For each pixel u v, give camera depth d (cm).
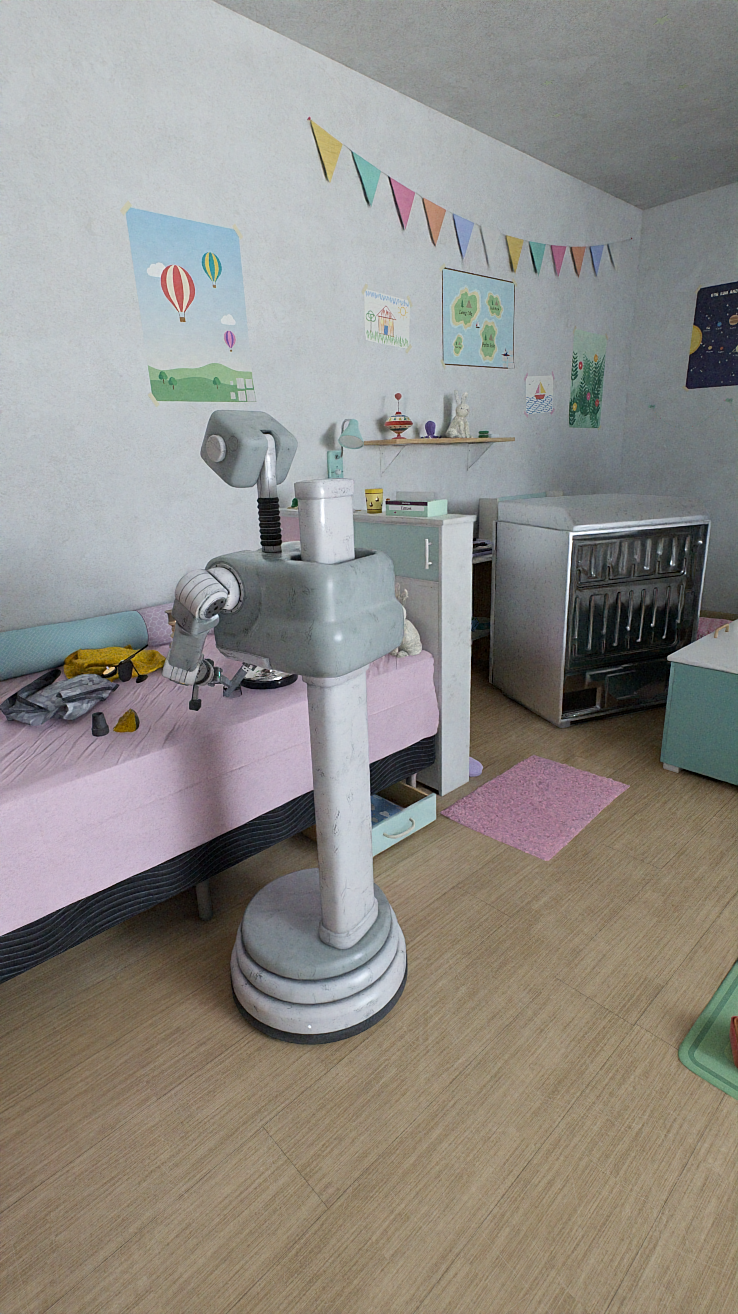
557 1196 109.4
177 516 249.3
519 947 163.8
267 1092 128.8
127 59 207.7
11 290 198.4
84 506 225.2
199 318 239.5
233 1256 102.8
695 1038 136.9
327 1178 113.2
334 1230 105.7
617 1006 145.7
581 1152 116.0
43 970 161.9
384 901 154.8
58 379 211.9
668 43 254.4
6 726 169.0
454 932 169.6
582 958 159.6
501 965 158.3
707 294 415.2
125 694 189.1
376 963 141.8
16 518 211.4
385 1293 97.7
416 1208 108.3
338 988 136.5
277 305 260.8
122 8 204.2
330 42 245.7
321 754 127.9
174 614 118.8
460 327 334.8
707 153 351.4
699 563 292.5
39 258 201.7
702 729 235.9
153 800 154.6
